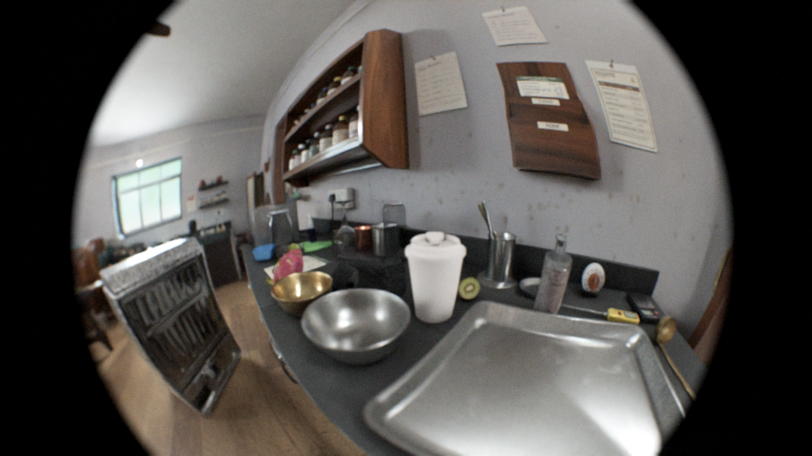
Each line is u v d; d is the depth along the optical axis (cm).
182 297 46.5
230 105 150.5
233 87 112.6
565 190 35.5
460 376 19.6
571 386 11.0
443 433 11.4
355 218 93.3
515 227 48.1
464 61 40.6
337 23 72.7
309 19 61.7
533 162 34.1
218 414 31.4
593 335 16.4
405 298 40.7
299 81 124.6
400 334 22.2
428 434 11.5
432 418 13.7
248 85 129.5
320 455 37.7
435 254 28.4
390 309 30.5
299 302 29.2
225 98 124.3
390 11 44.6
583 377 11.1
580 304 26.9
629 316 13.6
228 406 41.8
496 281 42.8
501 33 25.9
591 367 11.7
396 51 50.1
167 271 37.8
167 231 126.8
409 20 42.7
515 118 33.3
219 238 189.5
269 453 26.8
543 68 24.7
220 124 173.9
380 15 49.2
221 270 195.5
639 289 18.1
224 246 199.0
